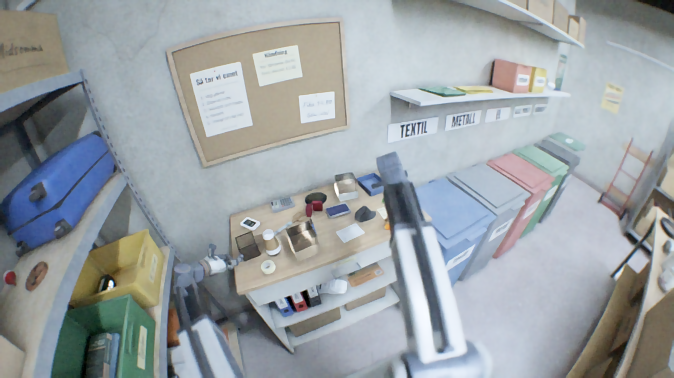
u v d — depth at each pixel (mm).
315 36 841
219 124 895
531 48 1328
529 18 886
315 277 949
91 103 508
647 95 1160
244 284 826
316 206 1123
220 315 1600
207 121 866
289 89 936
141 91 682
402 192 534
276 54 828
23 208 298
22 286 251
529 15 813
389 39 968
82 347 471
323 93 1004
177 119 813
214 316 1581
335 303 1239
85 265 675
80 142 514
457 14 987
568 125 2623
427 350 318
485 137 1675
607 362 574
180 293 467
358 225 1040
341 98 1051
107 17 451
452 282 1552
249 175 1098
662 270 480
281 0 713
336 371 1296
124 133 729
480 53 1194
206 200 1070
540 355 1085
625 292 965
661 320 260
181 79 727
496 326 1364
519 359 1119
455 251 1165
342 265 974
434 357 309
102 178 608
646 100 1202
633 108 1448
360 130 1205
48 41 261
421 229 430
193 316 446
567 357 986
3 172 295
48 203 346
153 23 563
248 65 811
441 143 1501
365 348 1410
